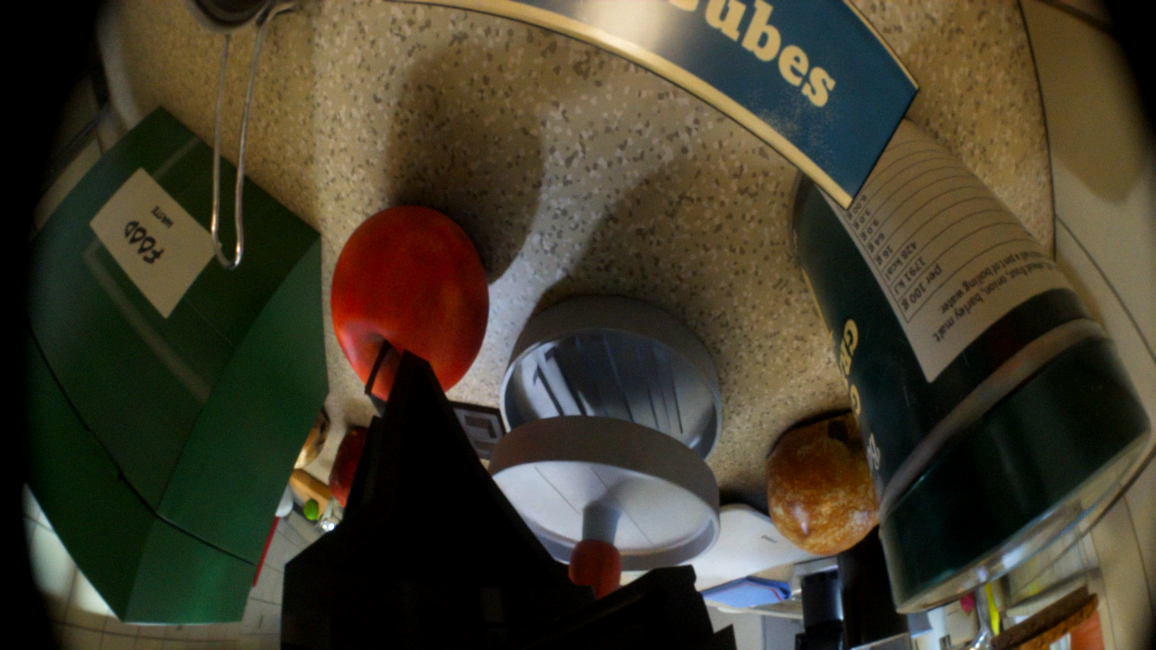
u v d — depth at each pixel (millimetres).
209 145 94
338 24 76
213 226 71
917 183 55
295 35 73
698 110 98
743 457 232
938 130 74
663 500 152
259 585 668
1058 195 51
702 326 161
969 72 54
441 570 67
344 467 258
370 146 112
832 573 377
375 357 120
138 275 55
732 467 243
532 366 189
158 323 64
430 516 73
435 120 107
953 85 60
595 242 139
